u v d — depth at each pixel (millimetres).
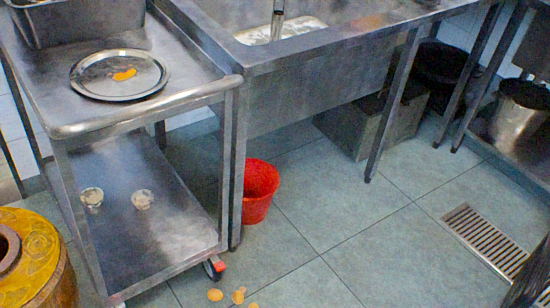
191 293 1654
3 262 1140
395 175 2218
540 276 1515
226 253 1794
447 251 1908
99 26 1252
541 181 2023
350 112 2126
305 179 2138
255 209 1822
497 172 2307
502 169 2328
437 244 1930
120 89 1110
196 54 1258
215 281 1659
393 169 2248
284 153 2257
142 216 1656
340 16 1876
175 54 1253
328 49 1359
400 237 1938
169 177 1810
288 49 1293
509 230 2027
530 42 1903
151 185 1770
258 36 1826
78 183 1741
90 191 1691
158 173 1820
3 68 1472
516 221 2072
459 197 2149
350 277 1769
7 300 1101
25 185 1861
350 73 1629
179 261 1533
